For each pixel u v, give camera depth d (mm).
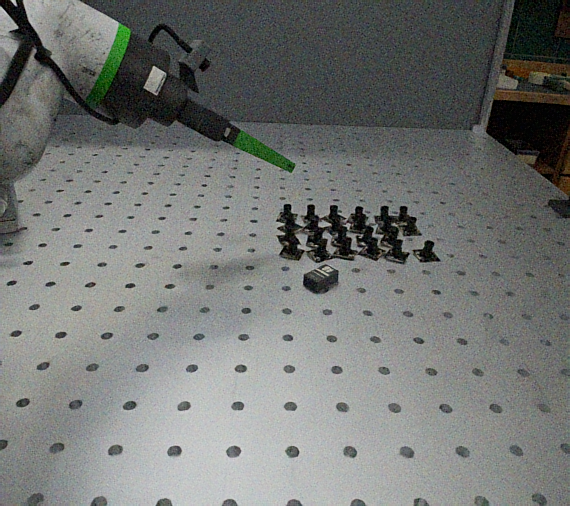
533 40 1992
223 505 380
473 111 1351
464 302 629
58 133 1169
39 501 376
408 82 1307
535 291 660
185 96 584
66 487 378
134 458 406
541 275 698
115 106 544
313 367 510
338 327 570
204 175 976
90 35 498
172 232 757
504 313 612
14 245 700
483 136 1326
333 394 479
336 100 1324
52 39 467
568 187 1826
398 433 442
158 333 546
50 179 919
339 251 723
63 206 819
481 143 1266
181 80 594
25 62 425
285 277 659
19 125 423
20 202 836
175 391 473
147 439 423
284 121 1348
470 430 449
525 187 1003
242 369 512
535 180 1043
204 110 571
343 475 402
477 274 692
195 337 550
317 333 559
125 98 537
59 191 881
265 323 570
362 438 435
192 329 555
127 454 409
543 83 1793
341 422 450
